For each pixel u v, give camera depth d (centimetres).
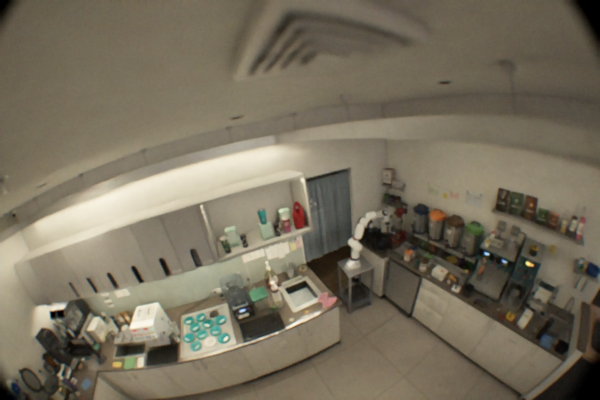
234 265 233.2
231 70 42.7
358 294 277.0
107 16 9.5
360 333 233.4
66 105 20.7
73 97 20.1
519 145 33.5
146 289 192.5
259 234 219.2
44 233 118.6
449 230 194.5
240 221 223.4
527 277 90.0
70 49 9.8
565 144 17.7
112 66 19.7
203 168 196.0
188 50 26.4
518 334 76.3
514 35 14.1
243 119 156.5
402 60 46.2
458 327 151.0
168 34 19.3
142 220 144.0
